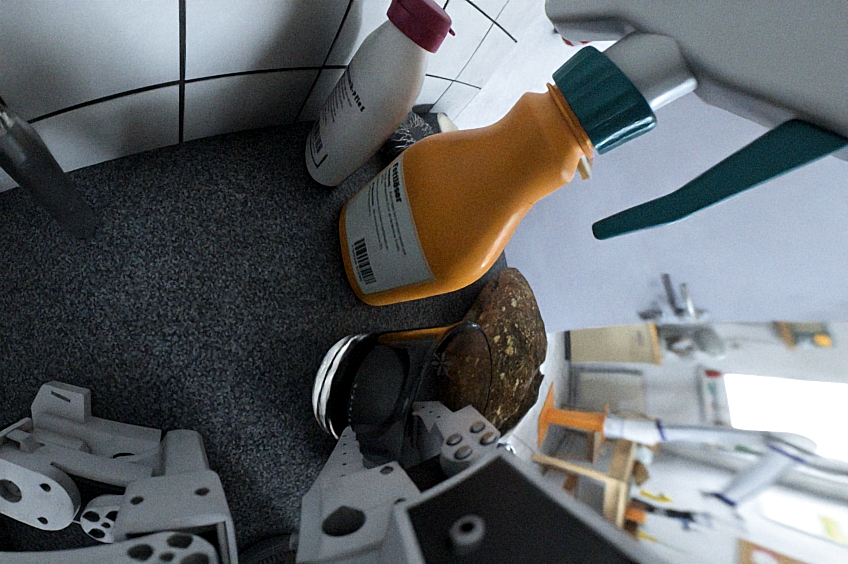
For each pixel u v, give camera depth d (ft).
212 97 0.555
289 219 0.612
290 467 0.457
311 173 0.616
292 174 0.642
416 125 0.538
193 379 0.541
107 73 0.447
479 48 0.274
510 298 0.295
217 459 0.486
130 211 0.657
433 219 0.289
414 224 0.330
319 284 0.563
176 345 0.565
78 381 0.562
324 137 0.517
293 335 0.541
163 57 0.436
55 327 0.600
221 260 0.603
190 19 0.365
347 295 0.548
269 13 0.357
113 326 0.589
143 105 0.543
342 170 0.528
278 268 0.584
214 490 0.216
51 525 0.275
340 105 0.439
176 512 0.188
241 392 0.522
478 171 0.196
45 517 0.279
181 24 0.377
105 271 0.623
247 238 0.610
